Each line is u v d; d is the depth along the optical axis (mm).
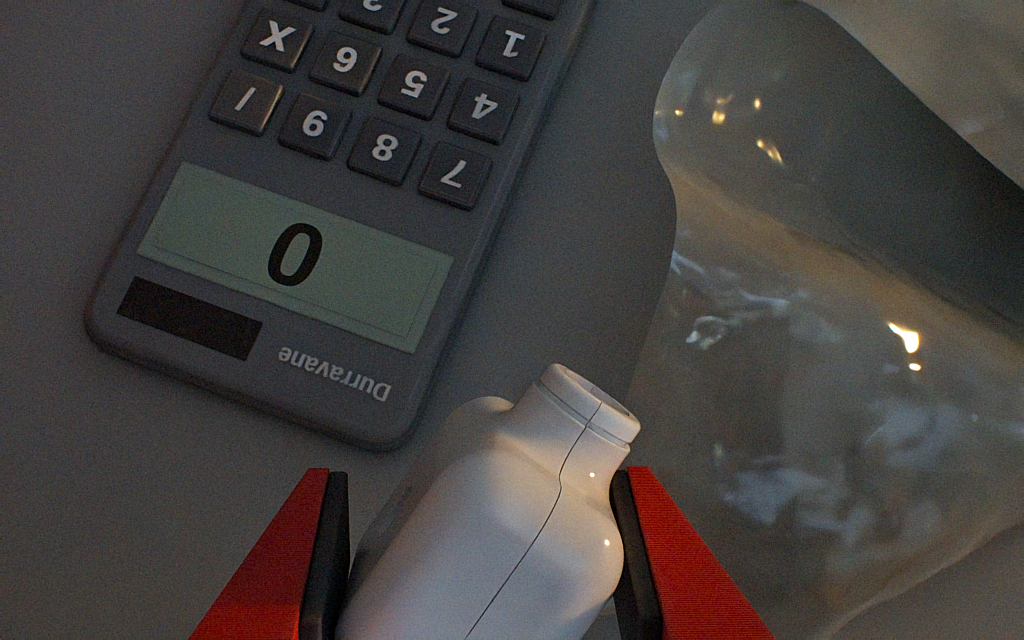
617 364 320
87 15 349
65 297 323
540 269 327
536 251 329
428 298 314
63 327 321
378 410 306
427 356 310
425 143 328
